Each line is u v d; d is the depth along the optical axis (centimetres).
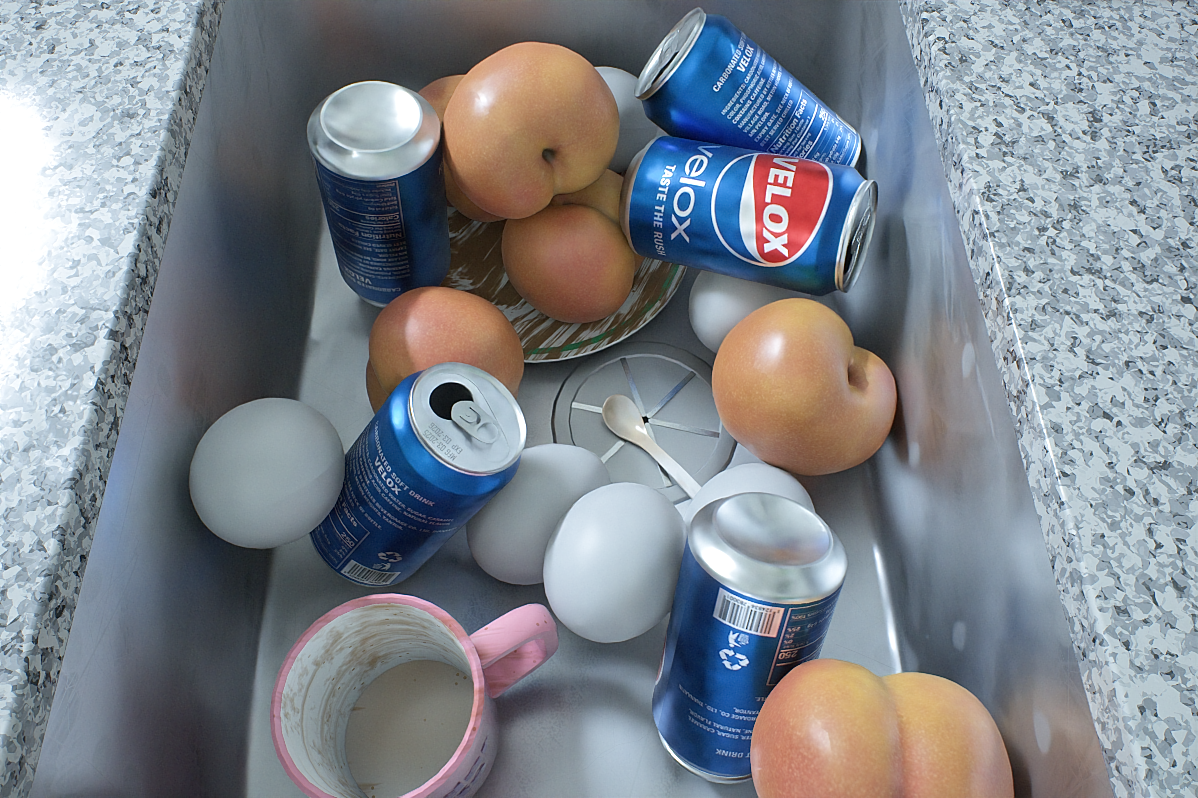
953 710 31.8
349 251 48.2
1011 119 36.7
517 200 44.9
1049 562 31.6
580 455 44.7
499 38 57.6
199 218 41.5
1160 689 26.2
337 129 43.4
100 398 31.3
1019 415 31.7
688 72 45.9
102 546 32.7
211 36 41.6
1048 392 30.8
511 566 42.9
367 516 40.5
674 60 45.8
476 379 40.7
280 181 51.8
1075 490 29.1
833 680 32.7
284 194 52.3
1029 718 33.0
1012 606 34.1
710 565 34.9
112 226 34.6
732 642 35.3
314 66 55.9
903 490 44.7
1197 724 25.7
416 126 43.6
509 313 53.8
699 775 40.0
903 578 44.7
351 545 42.2
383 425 38.4
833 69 54.9
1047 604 31.7
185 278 39.9
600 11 56.1
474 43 57.9
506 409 40.7
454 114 44.1
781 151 47.9
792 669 35.2
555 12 56.1
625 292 50.0
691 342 53.8
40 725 27.5
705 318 48.5
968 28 39.3
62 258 33.9
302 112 55.8
